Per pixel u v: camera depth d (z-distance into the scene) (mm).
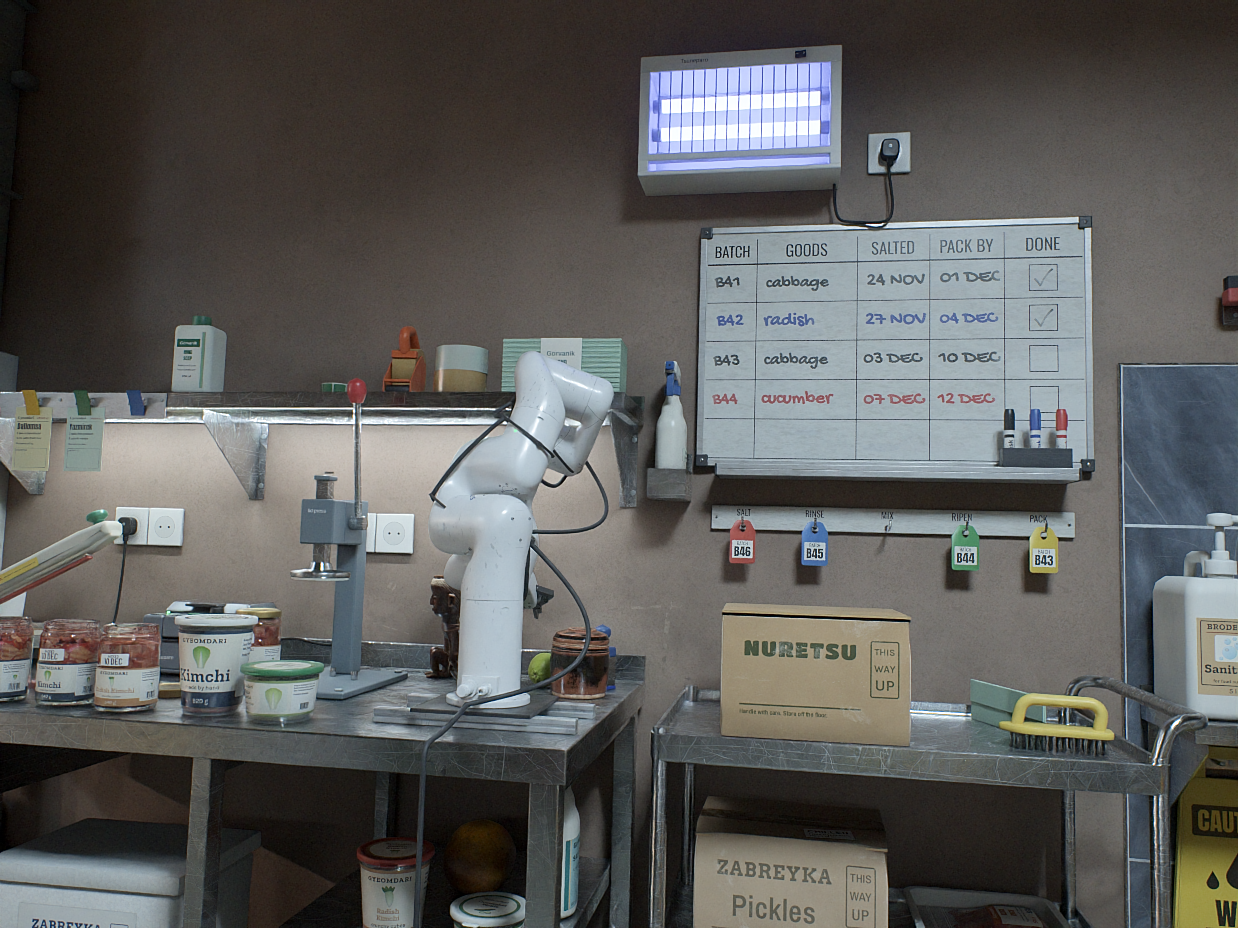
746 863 1499
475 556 1436
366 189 2170
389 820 1971
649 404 2011
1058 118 1913
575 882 1619
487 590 1427
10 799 2196
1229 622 1581
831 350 1936
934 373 1896
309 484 2132
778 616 1545
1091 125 1901
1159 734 1321
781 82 1979
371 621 2078
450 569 1647
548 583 2016
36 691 1468
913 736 1582
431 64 2168
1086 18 1920
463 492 1538
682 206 2035
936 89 1961
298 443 2145
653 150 2004
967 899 1701
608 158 2074
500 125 2126
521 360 1601
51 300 2292
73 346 2271
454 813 2009
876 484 1914
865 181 1971
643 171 1938
